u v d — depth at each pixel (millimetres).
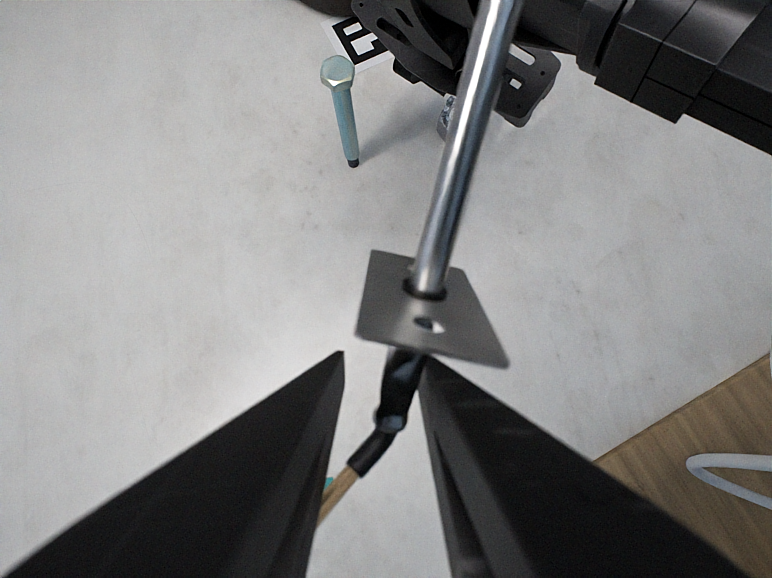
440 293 78
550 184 448
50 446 395
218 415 399
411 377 84
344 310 420
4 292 427
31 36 494
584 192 445
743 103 136
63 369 410
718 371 404
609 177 449
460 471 62
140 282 428
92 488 386
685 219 438
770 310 416
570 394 401
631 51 145
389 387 84
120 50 489
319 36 490
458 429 62
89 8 502
